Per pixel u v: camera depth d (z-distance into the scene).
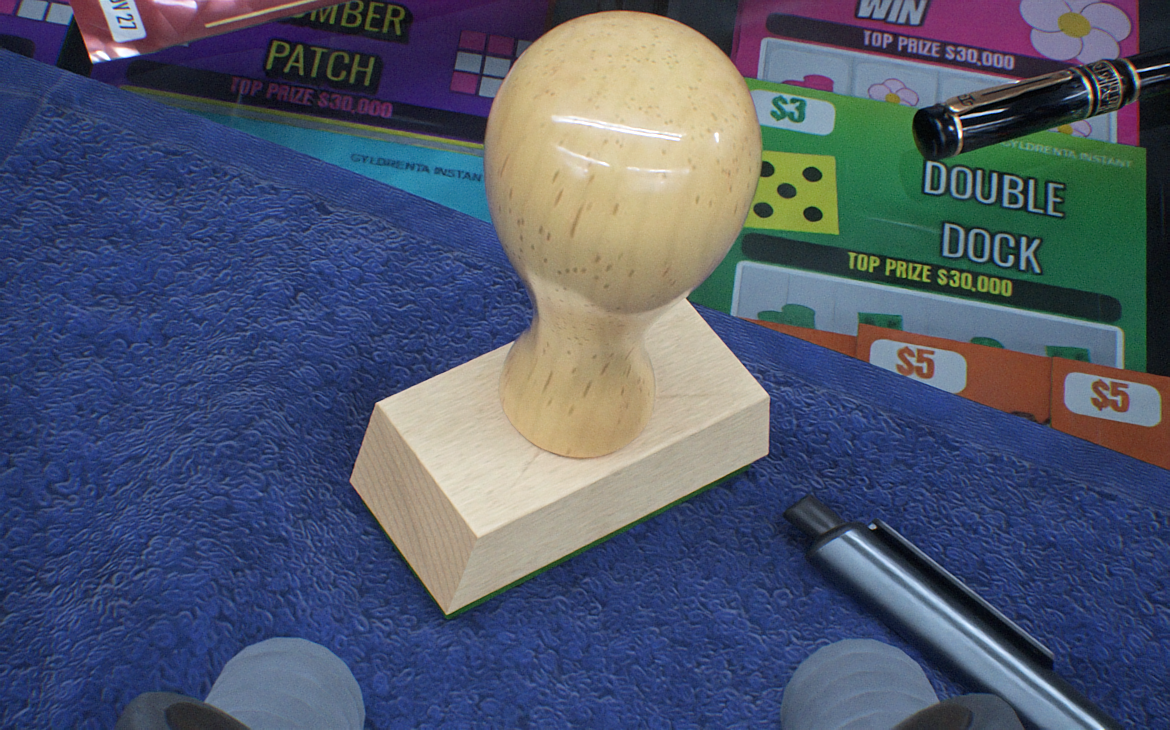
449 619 0.416
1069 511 0.447
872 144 0.564
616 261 0.355
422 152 0.543
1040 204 0.559
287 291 0.455
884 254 0.545
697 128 0.349
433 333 0.456
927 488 0.447
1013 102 0.505
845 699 0.221
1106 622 0.432
